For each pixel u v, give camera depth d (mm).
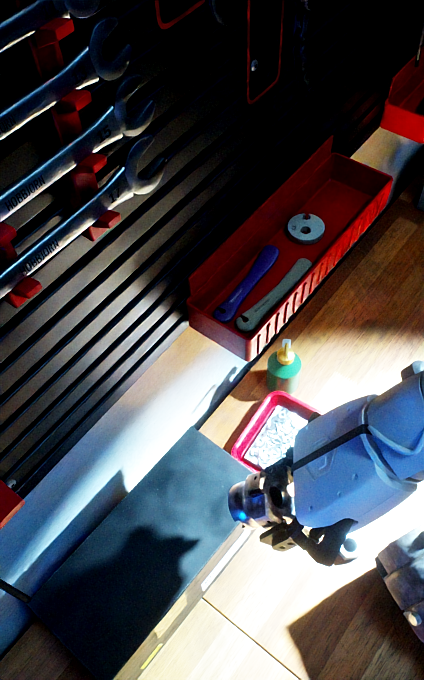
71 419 548
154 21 369
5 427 473
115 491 817
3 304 392
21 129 340
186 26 395
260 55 484
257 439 865
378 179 703
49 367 475
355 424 486
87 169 349
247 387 928
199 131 473
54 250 370
